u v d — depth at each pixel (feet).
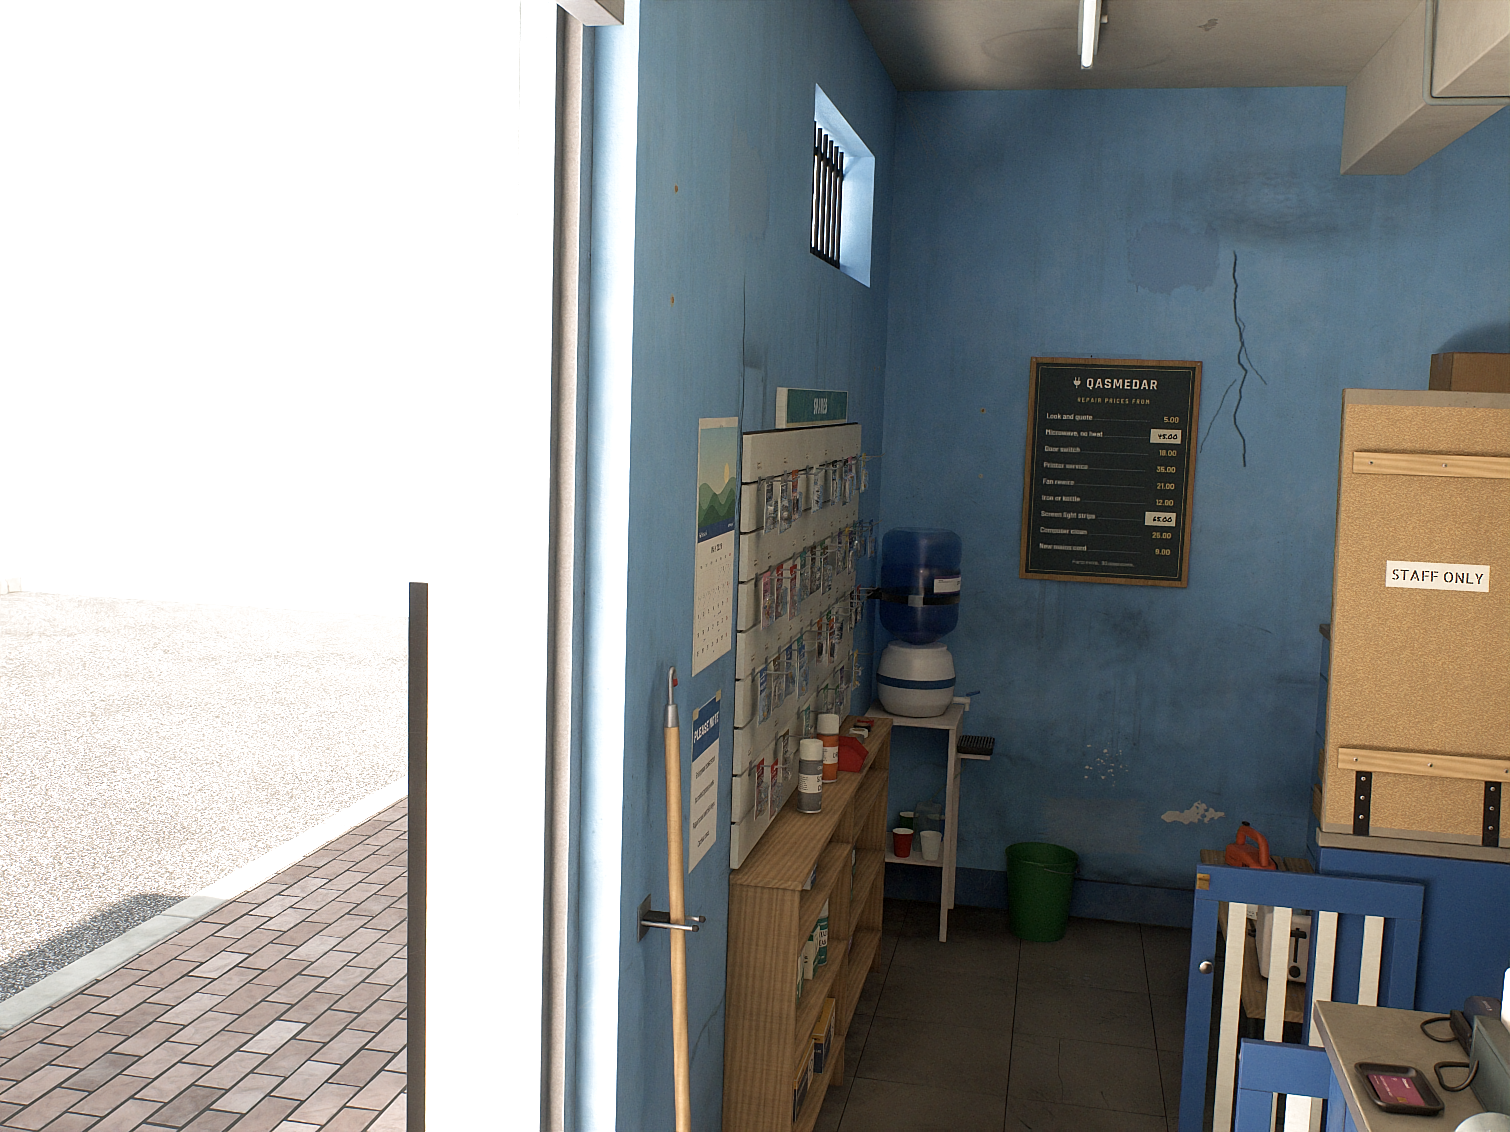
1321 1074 7.382
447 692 7.508
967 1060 13.288
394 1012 13.930
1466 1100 6.291
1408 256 15.574
